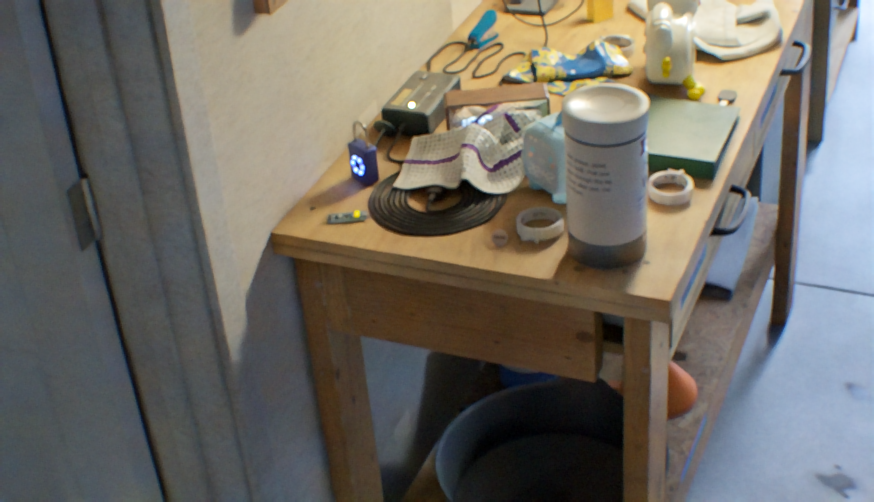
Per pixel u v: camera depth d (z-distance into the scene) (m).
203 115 1.627
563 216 1.830
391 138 2.045
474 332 1.851
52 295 1.767
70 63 1.597
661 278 1.694
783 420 2.790
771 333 3.033
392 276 1.854
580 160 1.643
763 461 2.695
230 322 1.766
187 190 1.644
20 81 1.576
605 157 1.625
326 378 2.017
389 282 1.863
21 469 2.035
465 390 2.689
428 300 1.852
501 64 2.221
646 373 1.771
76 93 1.620
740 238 2.857
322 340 1.976
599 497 2.285
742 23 2.258
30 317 1.814
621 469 2.336
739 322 2.652
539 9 2.265
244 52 1.721
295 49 1.842
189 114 1.598
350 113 2.029
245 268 1.813
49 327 1.807
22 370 1.891
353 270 1.877
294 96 1.862
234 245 1.777
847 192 3.488
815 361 2.937
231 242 1.737
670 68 2.039
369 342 2.225
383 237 1.824
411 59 2.201
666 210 1.821
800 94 2.721
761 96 2.066
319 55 1.909
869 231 3.332
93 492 1.981
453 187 1.881
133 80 1.572
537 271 1.729
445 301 1.841
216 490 1.937
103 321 1.786
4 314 1.834
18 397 1.932
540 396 2.395
